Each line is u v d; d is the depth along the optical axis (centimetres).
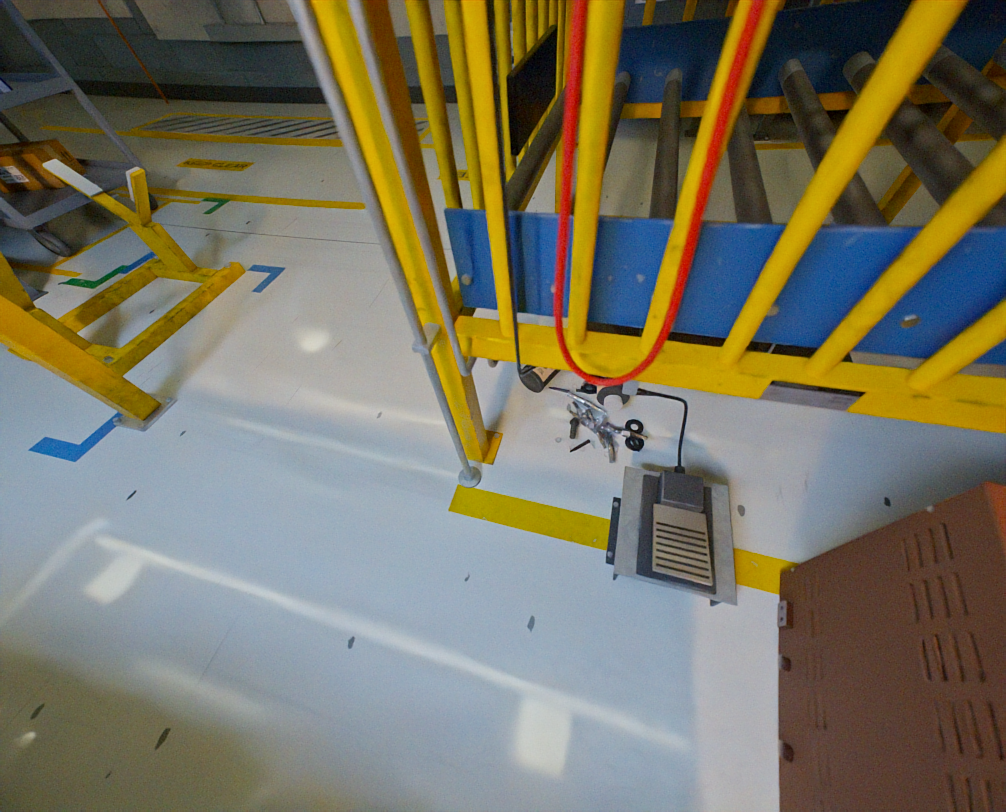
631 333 123.3
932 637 43.9
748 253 47.8
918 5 27.8
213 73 333.6
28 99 166.9
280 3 280.8
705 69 115.6
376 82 32.4
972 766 37.0
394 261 48.2
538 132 95.4
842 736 51.8
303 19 31.1
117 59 350.2
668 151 81.1
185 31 313.9
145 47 334.9
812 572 67.9
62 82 175.1
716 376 55.5
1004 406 47.7
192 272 164.0
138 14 317.2
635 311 59.1
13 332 91.8
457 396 78.8
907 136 77.1
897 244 43.2
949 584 43.8
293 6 30.7
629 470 86.0
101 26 333.3
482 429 93.8
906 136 77.3
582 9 25.2
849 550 60.4
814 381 52.0
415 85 295.8
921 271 39.3
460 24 53.6
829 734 54.0
